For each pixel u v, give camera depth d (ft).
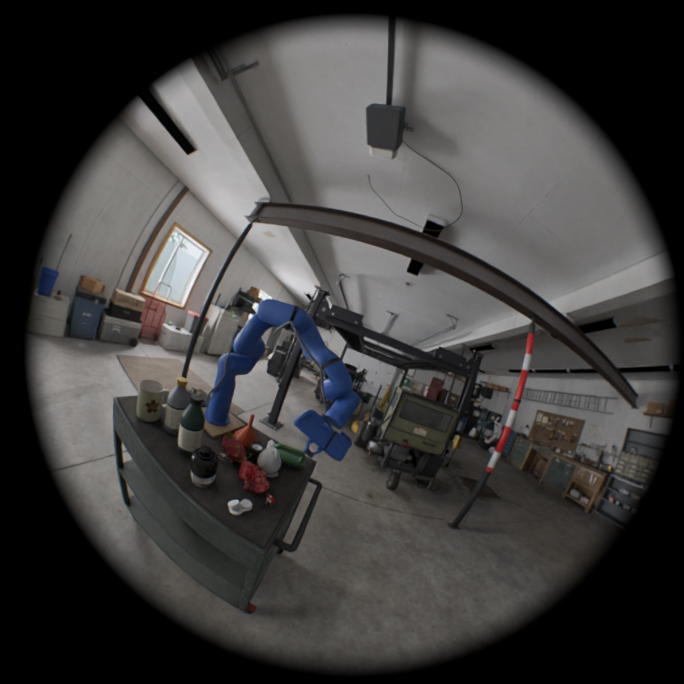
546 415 11.206
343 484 5.147
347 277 13.260
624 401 3.806
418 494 5.578
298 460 1.988
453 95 1.244
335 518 3.495
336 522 3.360
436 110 1.730
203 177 5.141
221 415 1.972
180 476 0.921
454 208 4.294
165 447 1.067
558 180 1.560
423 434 5.656
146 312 6.843
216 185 5.800
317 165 4.361
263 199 5.521
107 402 2.204
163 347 7.713
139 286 5.934
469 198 3.670
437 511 4.597
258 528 0.902
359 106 2.126
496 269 4.530
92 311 2.878
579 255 2.640
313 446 7.021
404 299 13.051
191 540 0.864
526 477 8.663
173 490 0.806
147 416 1.147
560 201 1.938
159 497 1.057
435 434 5.620
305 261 10.726
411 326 18.720
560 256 3.233
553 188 1.816
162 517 0.862
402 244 5.012
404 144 2.911
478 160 2.460
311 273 12.458
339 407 1.857
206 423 1.800
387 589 1.625
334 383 1.761
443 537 3.284
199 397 1.343
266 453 1.616
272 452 1.633
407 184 4.199
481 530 3.505
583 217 1.734
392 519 3.936
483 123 1.540
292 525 2.815
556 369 9.807
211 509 0.835
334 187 5.258
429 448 5.506
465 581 1.644
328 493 4.442
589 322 4.156
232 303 14.637
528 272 4.786
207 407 2.000
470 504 3.794
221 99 1.370
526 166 1.851
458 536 3.303
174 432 1.290
